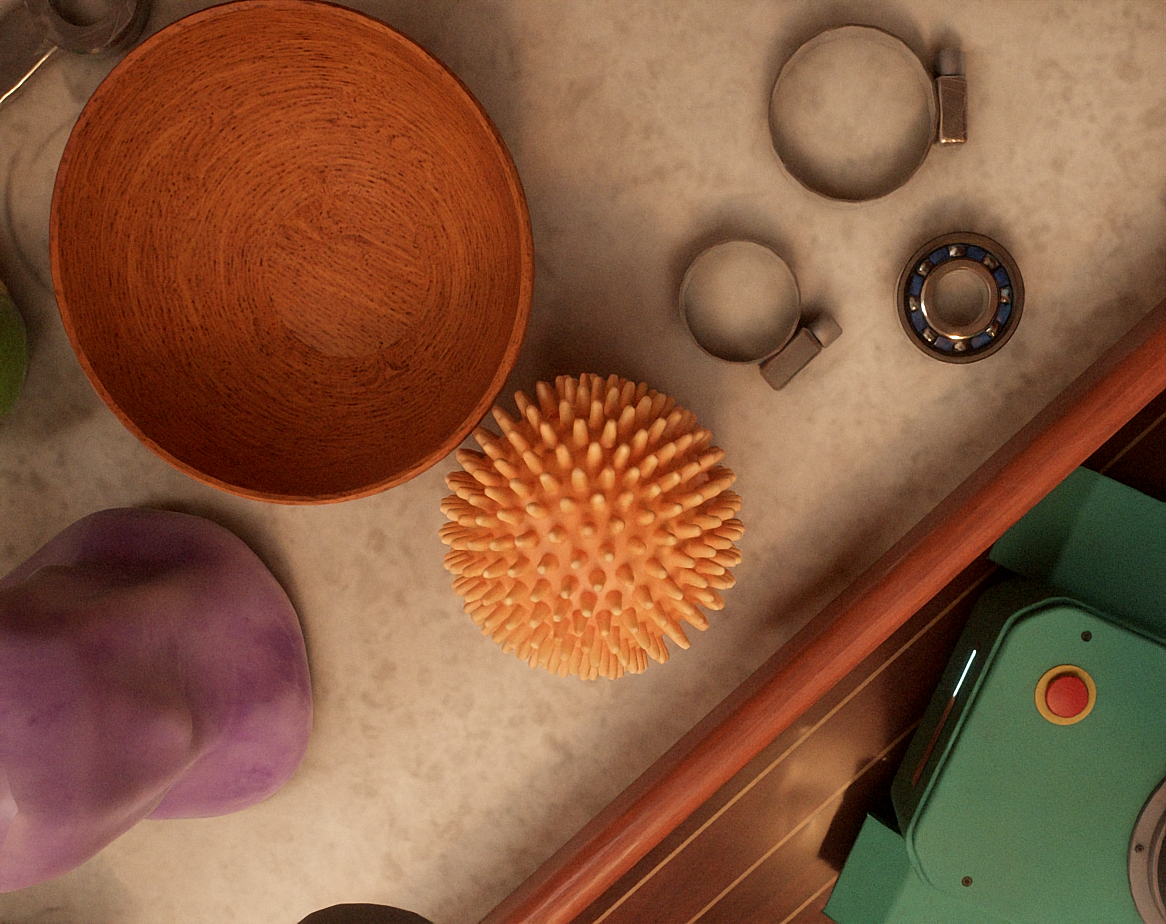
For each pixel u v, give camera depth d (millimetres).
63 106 369
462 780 407
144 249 350
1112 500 1122
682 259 374
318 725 404
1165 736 1052
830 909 1243
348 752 406
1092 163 367
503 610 335
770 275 375
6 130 370
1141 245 371
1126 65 361
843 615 362
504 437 337
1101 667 1042
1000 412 381
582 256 375
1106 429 348
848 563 391
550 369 381
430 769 406
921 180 369
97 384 332
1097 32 360
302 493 339
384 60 330
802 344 367
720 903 1343
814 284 375
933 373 379
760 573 392
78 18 364
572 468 320
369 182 362
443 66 315
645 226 373
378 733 404
